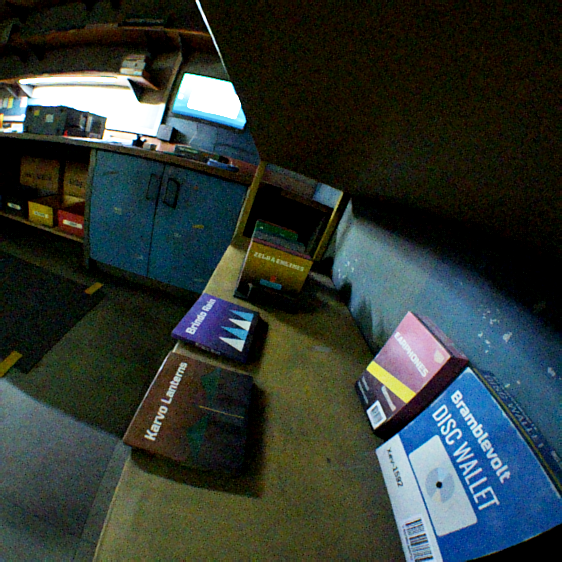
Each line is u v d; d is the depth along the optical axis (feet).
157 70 3.563
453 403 0.580
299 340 1.426
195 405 0.753
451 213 0.911
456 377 0.867
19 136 2.119
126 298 3.391
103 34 2.444
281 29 0.205
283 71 0.338
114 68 3.334
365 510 0.557
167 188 3.045
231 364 1.052
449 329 1.008
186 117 3.774
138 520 0.356
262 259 1.574
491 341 0.747
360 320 1.912
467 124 0.243
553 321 0.486
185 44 3.092
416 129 0.362
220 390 0.858
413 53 0.164
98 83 3.366
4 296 2.051
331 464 0.722
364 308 1.909
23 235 3.427
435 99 0.233
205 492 0.508
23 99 3.036
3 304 1.949
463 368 0.847
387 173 0.853
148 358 2.598
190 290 3.860
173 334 1.047
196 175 2.991
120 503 0.374
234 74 0.401
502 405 0.426
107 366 2.210
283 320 1.572
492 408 0.439
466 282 0.974
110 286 3.463
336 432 0.874
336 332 1.673
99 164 2.741
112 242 3.366
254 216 5.436
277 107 0.571
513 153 0.224
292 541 0.429
